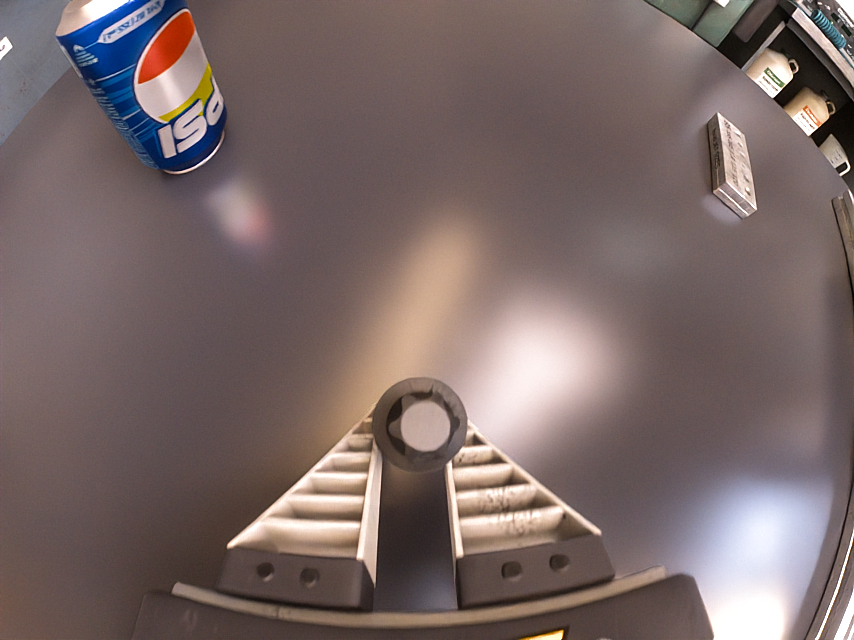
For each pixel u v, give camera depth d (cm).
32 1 14.7
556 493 14.6
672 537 14.3
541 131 21.2
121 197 16.2
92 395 12.8
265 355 14.9
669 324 18.1
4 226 14.1
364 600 6.3
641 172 21.6
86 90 18.7
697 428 16.4
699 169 23.3
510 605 6.0
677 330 18.1
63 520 10.3
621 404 16.3
